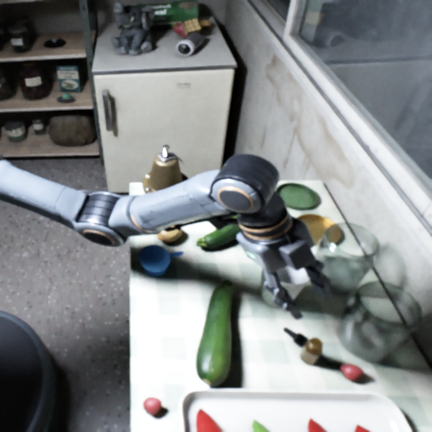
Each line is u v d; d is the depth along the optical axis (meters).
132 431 0.604
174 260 0.843
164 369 0.670
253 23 1.542
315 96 1.049
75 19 2.101
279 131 1.307
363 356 0.658
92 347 1.495
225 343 0.656
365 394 0.597
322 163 1.007
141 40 1.684
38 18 2.114
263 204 0.484
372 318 0.706
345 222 0.905
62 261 1.823
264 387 0.634
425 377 0.625
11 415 1.125
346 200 0.896
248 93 1.655
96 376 1.411
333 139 0.944
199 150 1.857
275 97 1.331
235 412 0.608
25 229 2.002
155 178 0.886
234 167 0.501
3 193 0.747
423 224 0.665
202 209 0.551
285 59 1.249
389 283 0.751
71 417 1.315
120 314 1.590
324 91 1.015
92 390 1.375
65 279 1.745
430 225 0.661
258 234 0.512
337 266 0.795
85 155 2.444
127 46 1.713
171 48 1.730
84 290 1.692
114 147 1.886
